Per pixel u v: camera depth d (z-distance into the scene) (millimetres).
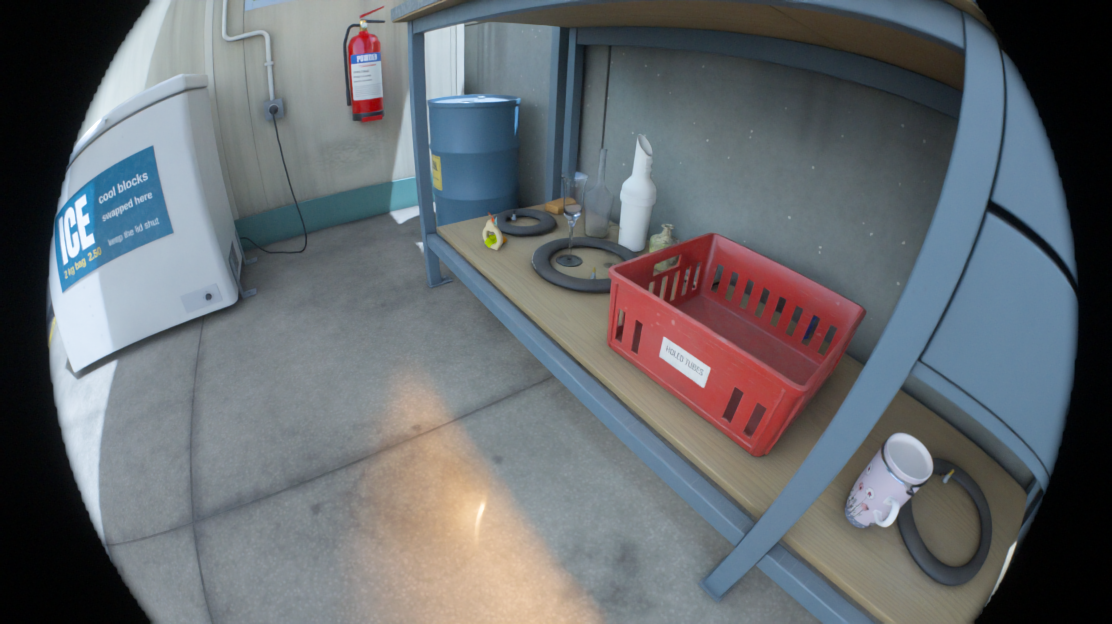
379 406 921
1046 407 151
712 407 639
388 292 1340
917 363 273
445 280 1412
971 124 174
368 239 1690
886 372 293
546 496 761
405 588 576
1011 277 181
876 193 715
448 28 1662
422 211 1225
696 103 1021
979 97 158
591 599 590
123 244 792
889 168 671
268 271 1431
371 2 1387
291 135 1493
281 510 654
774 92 830
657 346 700
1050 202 125
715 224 1113
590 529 704
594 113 1358
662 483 793
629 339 756
